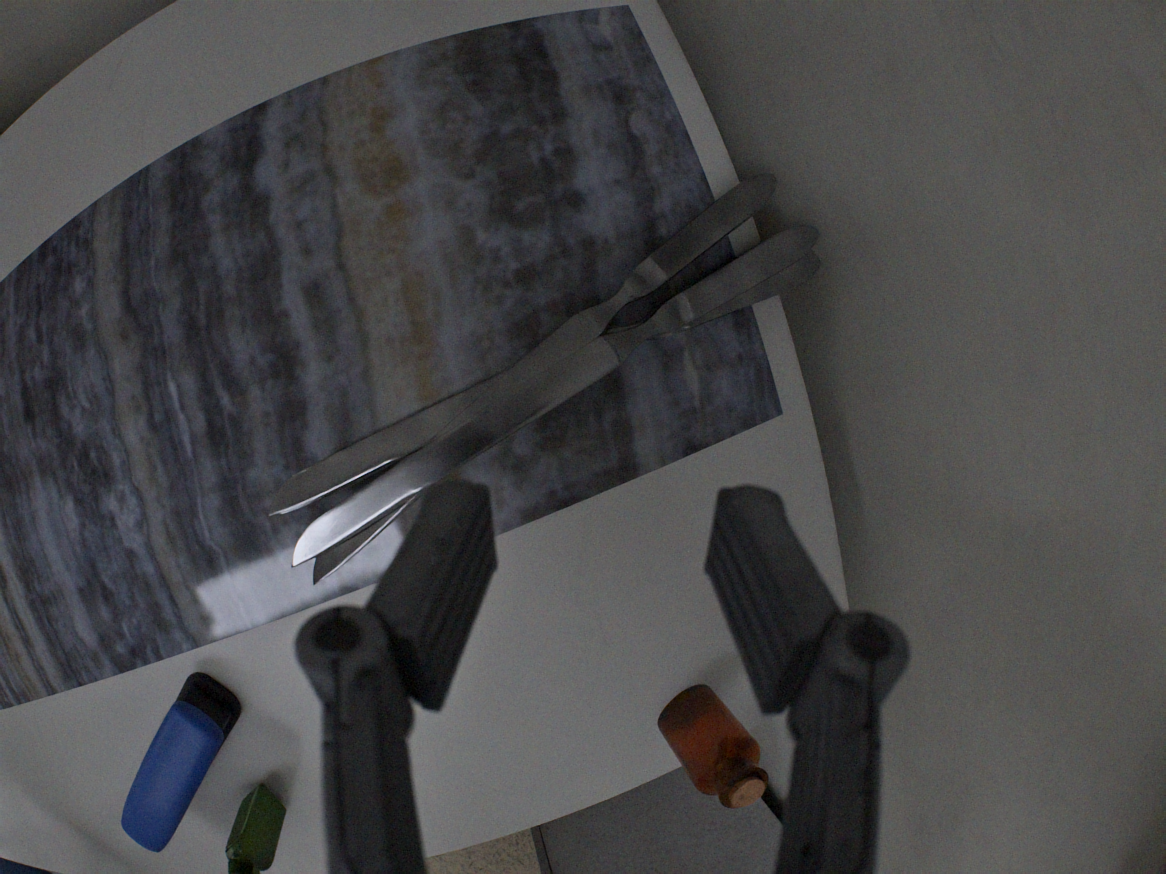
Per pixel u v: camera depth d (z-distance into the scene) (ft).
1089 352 0.466
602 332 0.816
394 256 0.780
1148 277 0.333
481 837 0.949
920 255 0.716
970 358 0.694
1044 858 0.581
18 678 0.650
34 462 0.648
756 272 0.835
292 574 0.803
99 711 0.723
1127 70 0.221
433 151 0.769
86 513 0.693
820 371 1.117
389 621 0.251
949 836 0.982
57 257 0.615
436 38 0.738
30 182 0.560
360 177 0.749
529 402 0.792
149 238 0.670
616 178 0.839
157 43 0.595
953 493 0.827
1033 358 0.569
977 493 0.764
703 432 0.929
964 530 0.819
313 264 0.752
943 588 0.916
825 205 0.880
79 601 0.699
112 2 0.507
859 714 0.200
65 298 0.634
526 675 0.918
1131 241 0.340
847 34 0.608
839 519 1.244
